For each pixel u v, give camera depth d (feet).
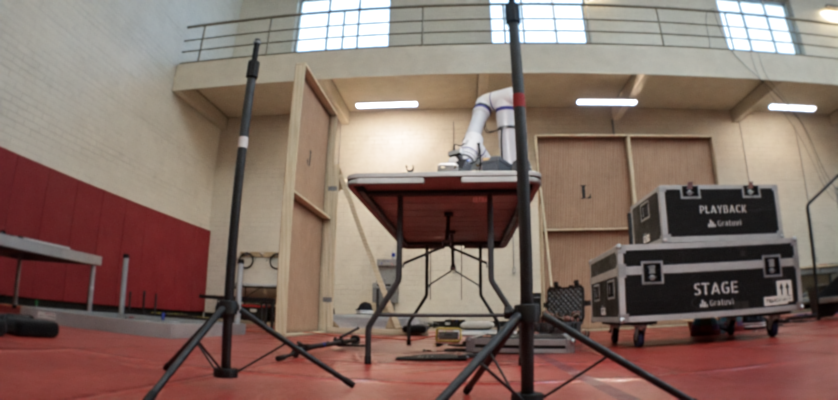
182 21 30.429
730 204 8.265
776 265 7.807
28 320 5.540
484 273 32.268
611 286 8.826
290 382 4.227
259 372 4.786
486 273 32.257
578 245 19.099
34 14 17.603
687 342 8.555
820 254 30.138
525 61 27.842
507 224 9.136
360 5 38.949
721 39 34.966
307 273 15.396
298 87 14.207
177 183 30.570
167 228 28.986
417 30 37.224
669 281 8.017
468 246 11.755
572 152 20.053
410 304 32.189
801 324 10.719
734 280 7.840
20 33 16.921
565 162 19.976
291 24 38.464
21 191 17.320
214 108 34.479
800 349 5.196
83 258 12.992
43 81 18.597
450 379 4.786
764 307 7.634
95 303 21.888
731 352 5.894
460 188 6.631
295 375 4.743
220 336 10.673
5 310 11.235
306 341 10.829
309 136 15.792
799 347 5.441
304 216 15.234
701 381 3.743
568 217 19.410
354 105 34.874
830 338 6.034
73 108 20.731
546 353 7.923
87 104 21.748
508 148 9.767
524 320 2.896
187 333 9.178
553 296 14.711
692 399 2.562
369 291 32.632
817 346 5.247
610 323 9.479
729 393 3.047
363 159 34.969
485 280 32.149
